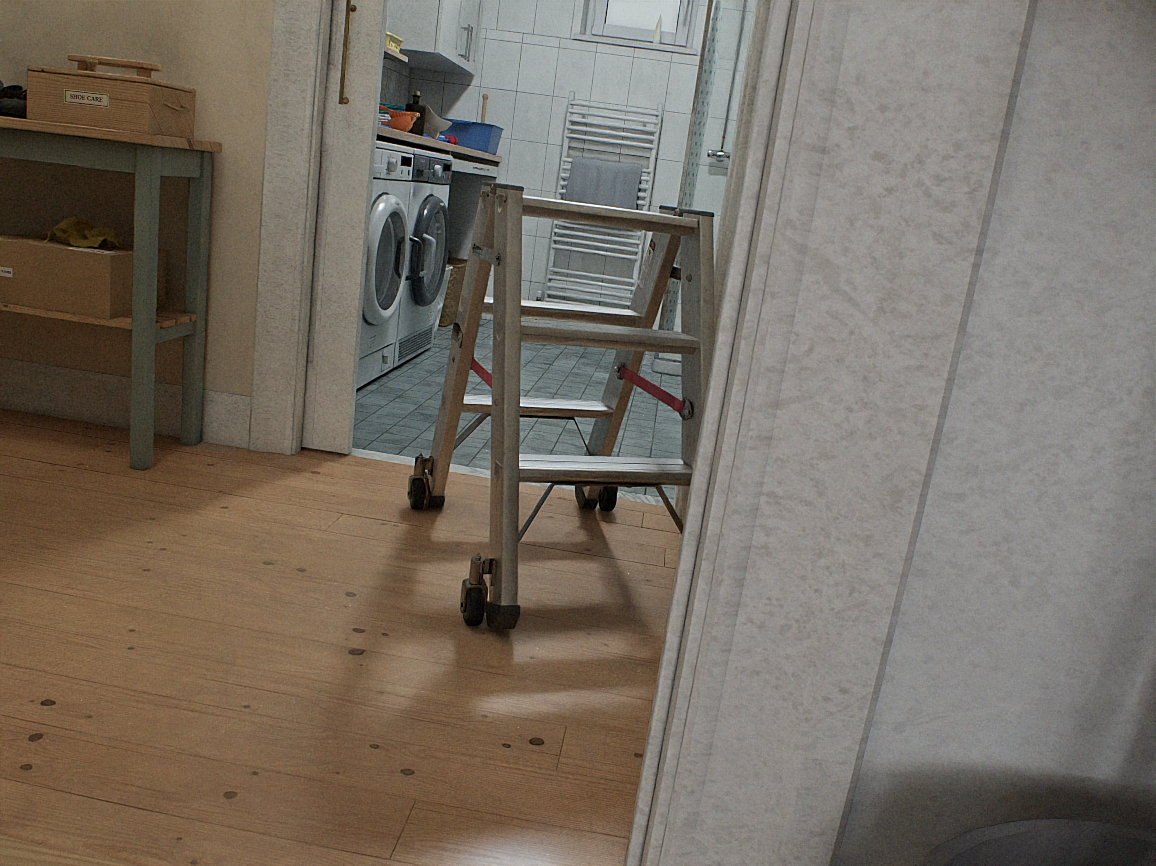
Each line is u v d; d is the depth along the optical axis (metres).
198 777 1.181
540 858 1.127
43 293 2.166
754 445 0.553
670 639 0.654
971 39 0.480
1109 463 0.548
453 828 1.158
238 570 1.780
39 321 2.495
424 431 2.906
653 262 2.040
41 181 2.402
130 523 1.920
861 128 0.507
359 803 1.179
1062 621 0.574
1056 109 0.506
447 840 1.135
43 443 2.317
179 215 2.387
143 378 2.171
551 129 5.066
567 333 1.725
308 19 2.229
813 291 0.531
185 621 1.562
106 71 2.317
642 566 2.081
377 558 1.926
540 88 5.020
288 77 2.260
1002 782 0.604
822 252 0.525
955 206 0.501
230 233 2.385
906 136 0.502
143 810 1.106
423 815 1.174
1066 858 0.531
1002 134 0.490
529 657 1.611
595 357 4.620
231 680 1.410
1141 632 0.571
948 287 0.511
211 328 2.451
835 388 0.541
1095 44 0.496
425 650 1.585
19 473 2.099
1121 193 0.512
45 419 2.504
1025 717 0.592
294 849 1.082
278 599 1.689
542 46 4.968
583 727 1.422
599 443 2.299
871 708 0.577
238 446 2.503
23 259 2.152
